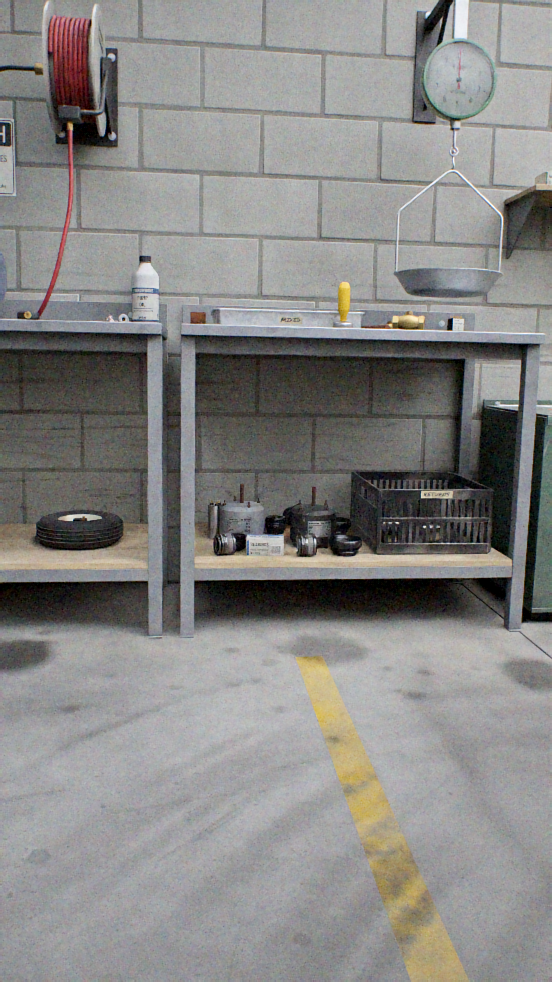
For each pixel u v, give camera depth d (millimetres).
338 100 2651
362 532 2567
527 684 1990
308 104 2643
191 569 2253
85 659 2093
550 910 1158
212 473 2798
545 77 2717
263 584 2838
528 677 2035
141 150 2607
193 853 1276
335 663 2104
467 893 1192
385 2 2621
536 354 2271
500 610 2593
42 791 1449
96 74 2229
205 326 2129
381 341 2252
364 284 2756
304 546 2326
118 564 2232
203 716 1772
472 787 1496
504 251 2792
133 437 2747
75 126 2563
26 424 2699
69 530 2337
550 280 2827
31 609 2497
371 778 1521
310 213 2699
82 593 2680
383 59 2648
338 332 2172
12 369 2667
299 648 2209
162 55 2568
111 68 2537
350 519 2759
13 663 2053
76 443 2727
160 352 2151
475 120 2712
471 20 2660
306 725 1739
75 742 1638
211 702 1846
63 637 2254
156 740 1655
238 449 2794
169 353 2718
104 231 2633
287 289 2728
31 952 1053
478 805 1434
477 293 2381
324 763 1575
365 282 2755
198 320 2268
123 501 2778
